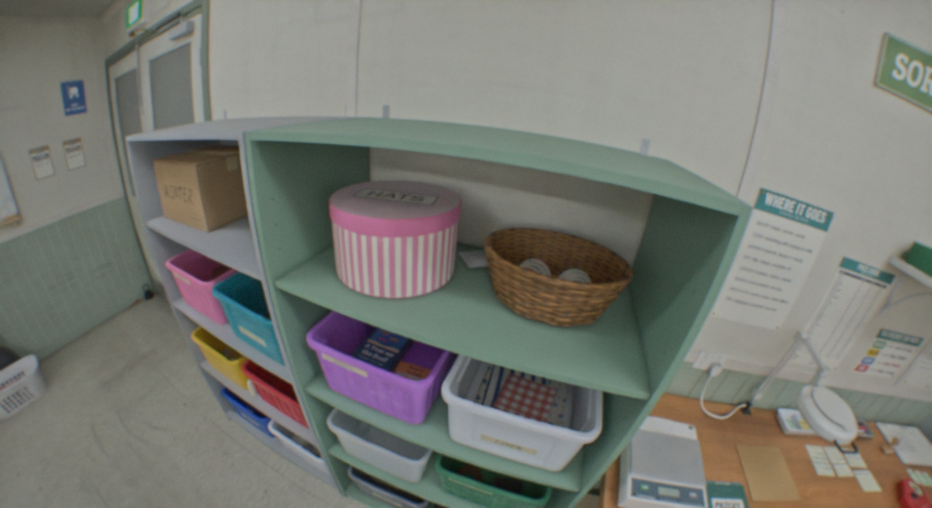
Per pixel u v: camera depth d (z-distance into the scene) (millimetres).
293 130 550
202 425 1439
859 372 626
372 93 917
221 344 1403
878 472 448
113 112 1658
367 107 942
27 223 1201
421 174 962
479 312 690
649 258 701
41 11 834
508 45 738
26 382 991
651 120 691
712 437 757
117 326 1932
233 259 789
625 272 653
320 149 774
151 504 918
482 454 762
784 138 559
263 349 971
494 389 916
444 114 873
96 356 1586
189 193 886
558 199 851
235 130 602
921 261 387
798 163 562
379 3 789
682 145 684
